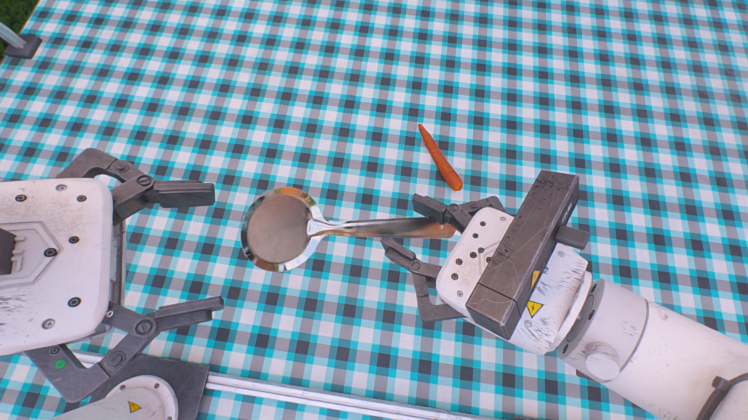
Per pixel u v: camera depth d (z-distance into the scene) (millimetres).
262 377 530
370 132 673
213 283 576
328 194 630
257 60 729
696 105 698
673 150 664
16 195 181
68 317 170
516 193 633
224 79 713
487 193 632
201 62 727
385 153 658
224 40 746
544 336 232
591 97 703
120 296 220
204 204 260
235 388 507
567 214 221
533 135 673
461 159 655
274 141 665
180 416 490
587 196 631
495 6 783
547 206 213
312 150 659
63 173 213
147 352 541
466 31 758
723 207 626
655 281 581
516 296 186
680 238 606
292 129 674
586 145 666
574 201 226
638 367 206
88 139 665
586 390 527
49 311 168
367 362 538
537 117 686
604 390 527
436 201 329
